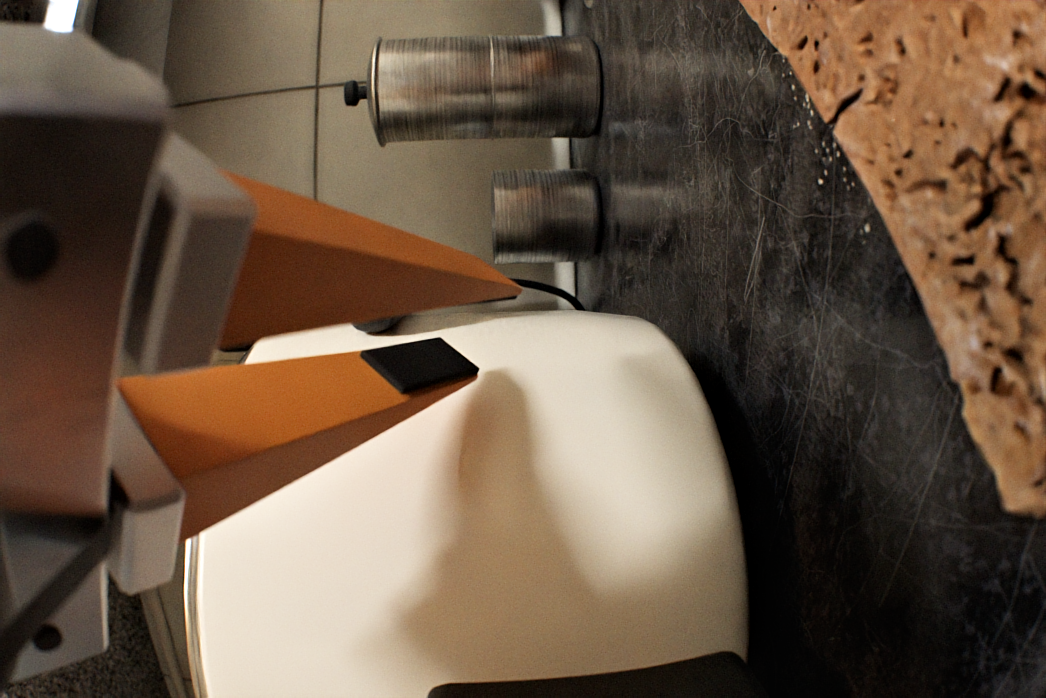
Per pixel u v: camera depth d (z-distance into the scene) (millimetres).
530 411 175
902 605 101
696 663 135
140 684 495
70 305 53
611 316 238
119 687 453
